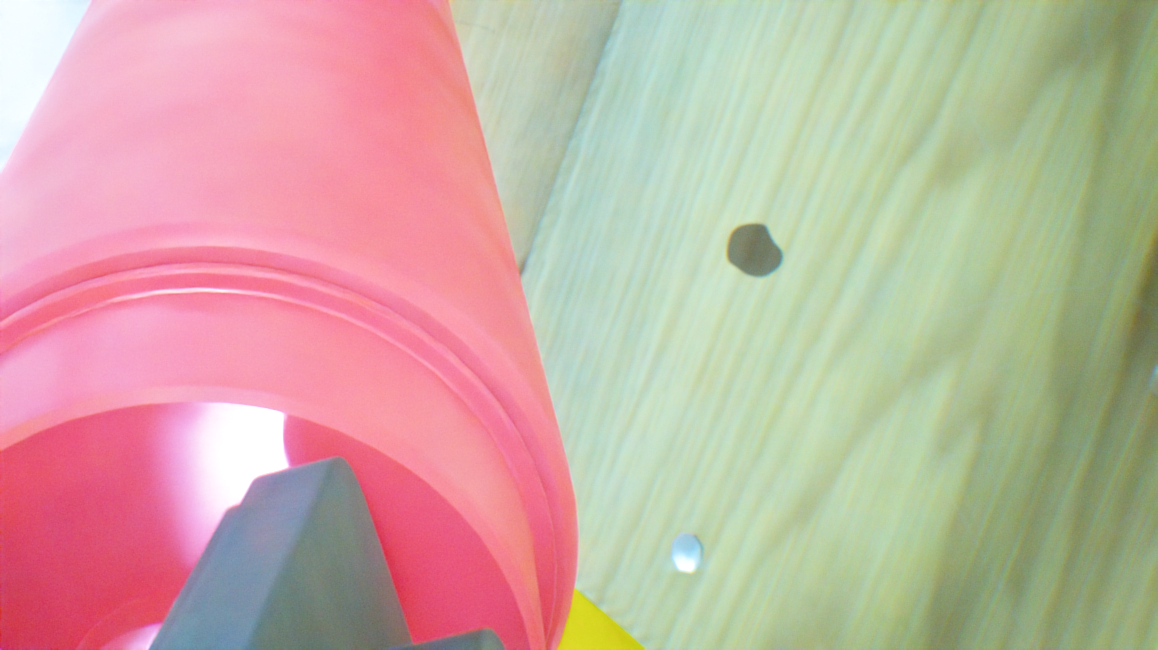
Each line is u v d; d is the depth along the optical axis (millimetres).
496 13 504
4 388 115
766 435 446
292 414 108
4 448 109
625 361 491
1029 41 406
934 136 422
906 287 420
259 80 155
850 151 442
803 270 446
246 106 148
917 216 422
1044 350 387
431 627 113
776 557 436
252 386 109
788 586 431
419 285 124
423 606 113
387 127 153
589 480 494
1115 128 384
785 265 452
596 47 525
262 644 81
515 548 114
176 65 161
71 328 119
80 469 110
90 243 123
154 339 114
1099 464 372
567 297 516
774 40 470
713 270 471
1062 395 382
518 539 116
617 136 512
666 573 464
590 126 522
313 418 109
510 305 139
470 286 131
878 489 415
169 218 124
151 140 141
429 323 123
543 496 125
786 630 429
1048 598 375
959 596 392
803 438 436
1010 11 412
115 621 111
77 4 435
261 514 97
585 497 493
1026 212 398
